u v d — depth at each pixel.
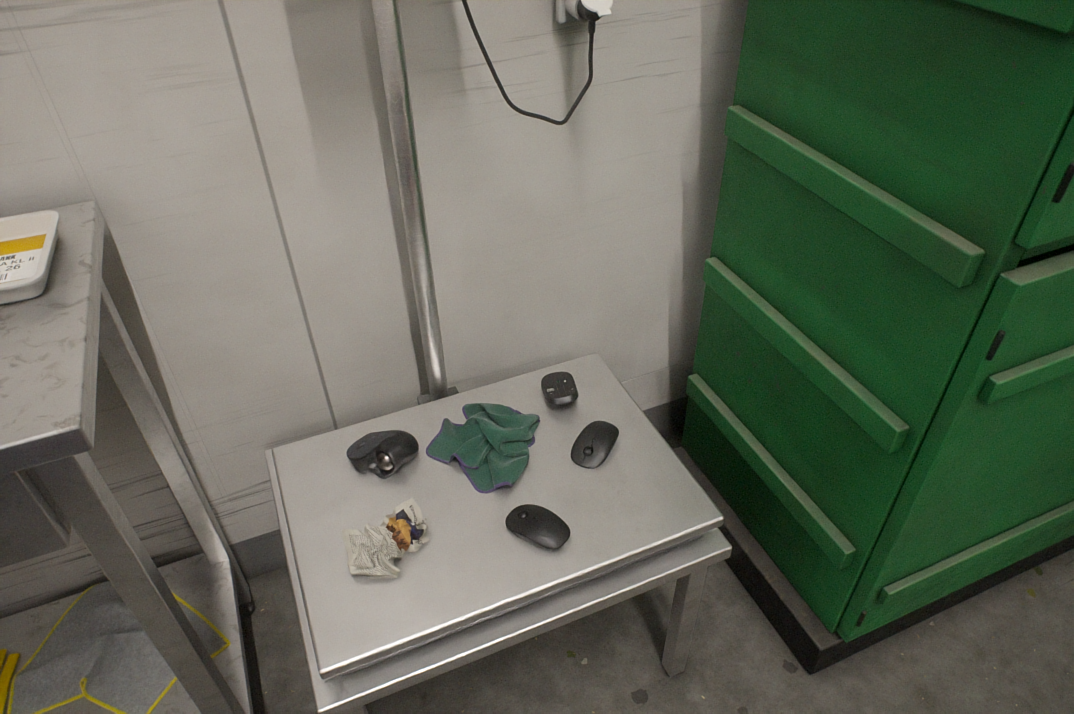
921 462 1.103
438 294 1.424
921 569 1.331
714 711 1.433
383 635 1.017
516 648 1.541
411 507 1.169
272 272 1.260
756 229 1.315
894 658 1.506
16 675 1.295
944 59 0.884
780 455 1.437
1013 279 0.888
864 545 1.272
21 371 0.763
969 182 0.897
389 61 1.003
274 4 1.022
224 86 1.058
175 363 1.288
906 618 1.506
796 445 1.379
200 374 1.321
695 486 1.207
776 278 1.300
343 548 1.128
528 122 1.284
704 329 1.577
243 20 1.018
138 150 1.063
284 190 1.184
